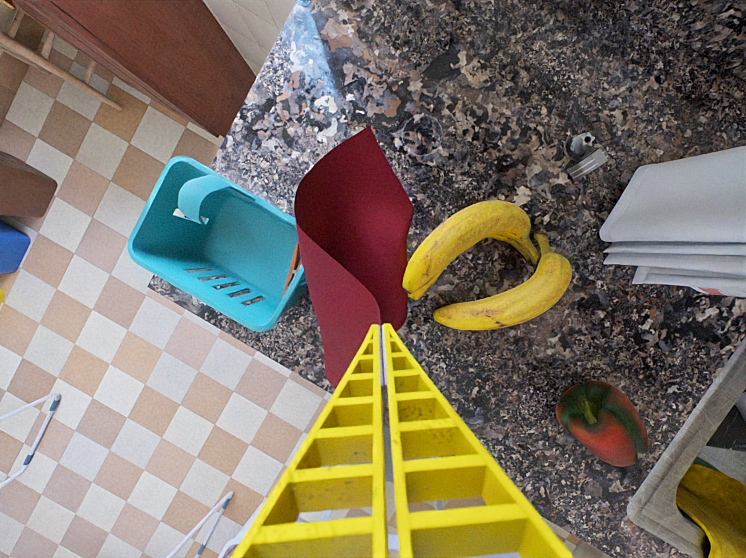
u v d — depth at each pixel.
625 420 0.281
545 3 0.318
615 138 0.326
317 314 0.259
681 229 0.248
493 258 0.338
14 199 1.137
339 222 0.279
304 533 0.065
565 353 0.343
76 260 1.270
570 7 0.318
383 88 0.328
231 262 0.343
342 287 0.193
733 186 0.233
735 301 0.335
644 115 0.324
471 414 0.351
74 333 1.292
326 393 1.284
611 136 0.326
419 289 0.316
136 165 1.236
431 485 0.081
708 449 0.519
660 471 0.346
